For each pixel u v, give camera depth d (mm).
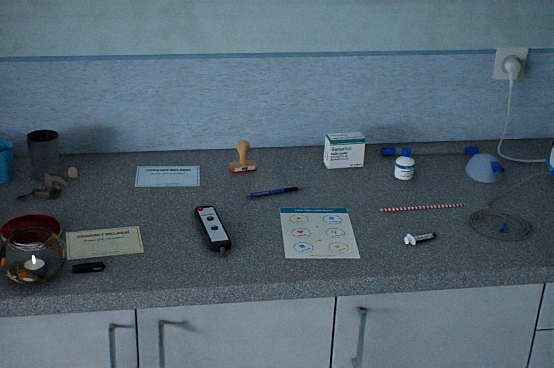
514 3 2070
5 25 1898
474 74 2139
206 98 2053
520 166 2083
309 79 2074
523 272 1660
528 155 2144
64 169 1978
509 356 1807
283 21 1997
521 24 2099
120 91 2010
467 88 2154
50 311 1526
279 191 1902
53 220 1727
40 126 2018
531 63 2151
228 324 1651
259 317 1656
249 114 2090
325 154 2044
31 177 1935
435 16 2053
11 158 1893
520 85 2174
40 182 1914
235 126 2099
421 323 1728
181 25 1962
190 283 1567
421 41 2076
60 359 1625
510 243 1741
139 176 1956
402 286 1628
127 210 1810
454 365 1793
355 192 1924
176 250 1670
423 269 1639
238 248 1685
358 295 1670
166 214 1800
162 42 1973
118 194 1875
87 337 1612
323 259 1659
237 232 1742
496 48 2117
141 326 1621
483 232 1768
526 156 2138
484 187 1971
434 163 2081
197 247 1683
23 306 1513
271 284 1577
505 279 1660
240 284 1569
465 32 2084
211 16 1964
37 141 1937
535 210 1876
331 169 2029
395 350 1749
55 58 1947
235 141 2117
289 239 1721
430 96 2147
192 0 1940
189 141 2097
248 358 1697
